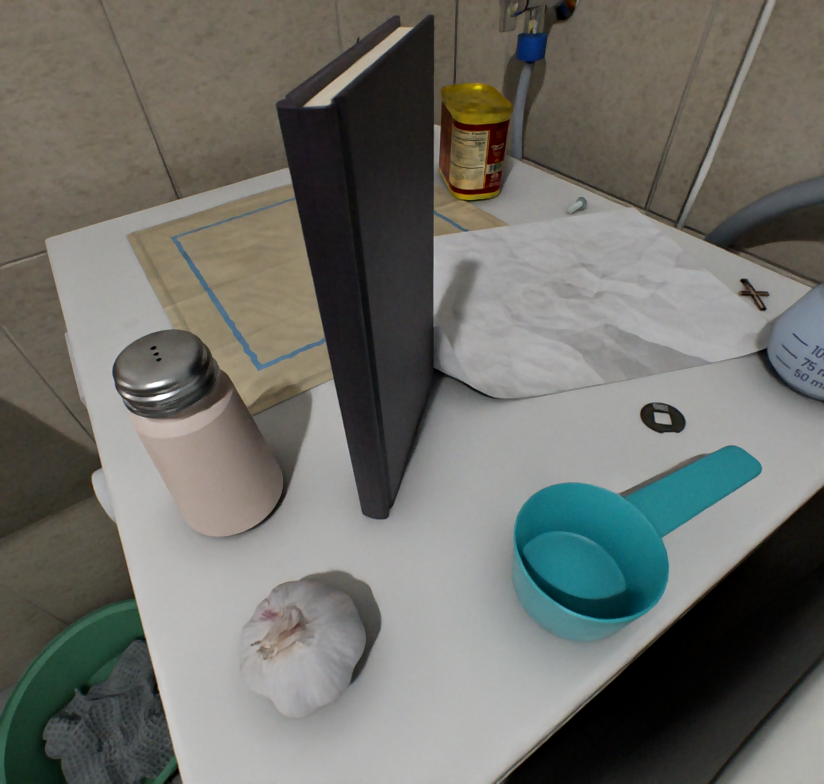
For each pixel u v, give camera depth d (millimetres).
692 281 389
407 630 221
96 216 572
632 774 363
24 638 927
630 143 531
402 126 169
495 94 495
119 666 966
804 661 261
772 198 399
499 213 486
